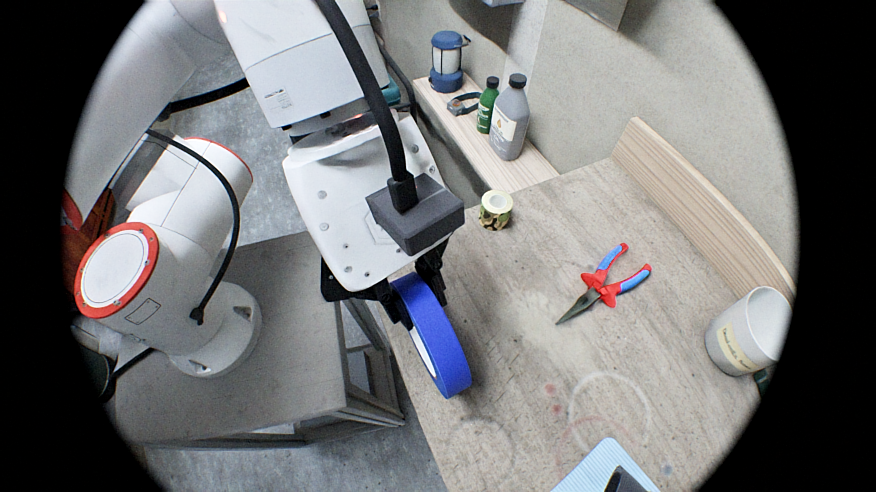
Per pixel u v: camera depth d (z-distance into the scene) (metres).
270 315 0.483
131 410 0.398
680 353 0.426
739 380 0.396
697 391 0.395
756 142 0.379
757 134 0.373
